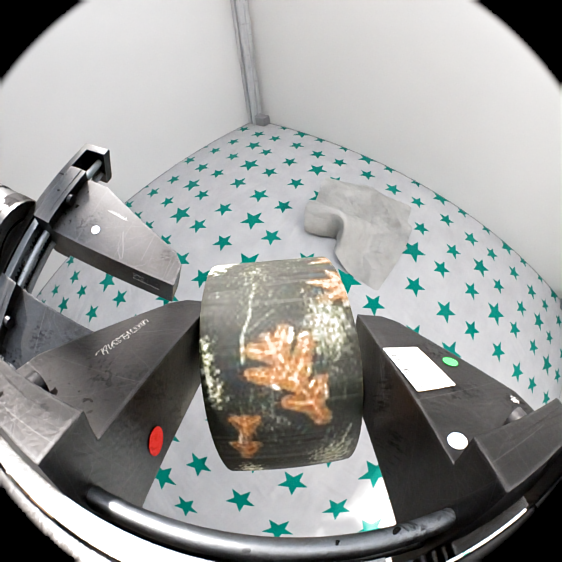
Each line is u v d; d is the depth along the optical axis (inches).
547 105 5.55
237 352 2.88
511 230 17.68
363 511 9.99
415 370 2.10
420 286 17.63
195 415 14.14
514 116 9.76
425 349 2.57
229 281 3.60
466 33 6.79
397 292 17.55
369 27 12.66
